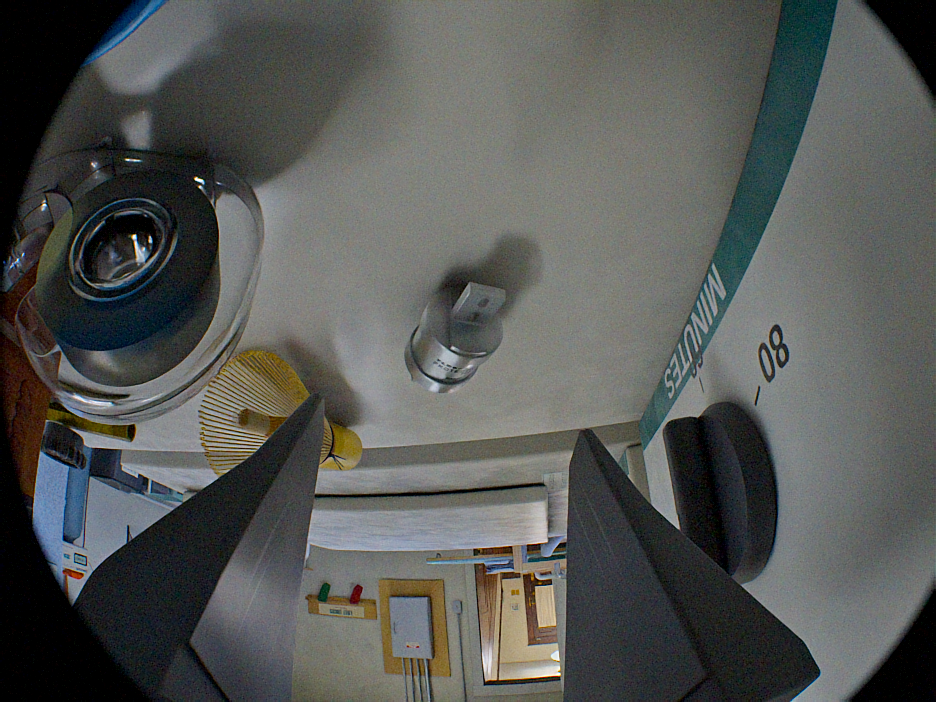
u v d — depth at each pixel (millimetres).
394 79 93
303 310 171
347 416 266
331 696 3200
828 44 58
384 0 74
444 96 100
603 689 69
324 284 158
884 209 59
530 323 192
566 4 79
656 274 168
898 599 50
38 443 94
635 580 70
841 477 81
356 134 106
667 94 100
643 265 163
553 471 413
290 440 80
